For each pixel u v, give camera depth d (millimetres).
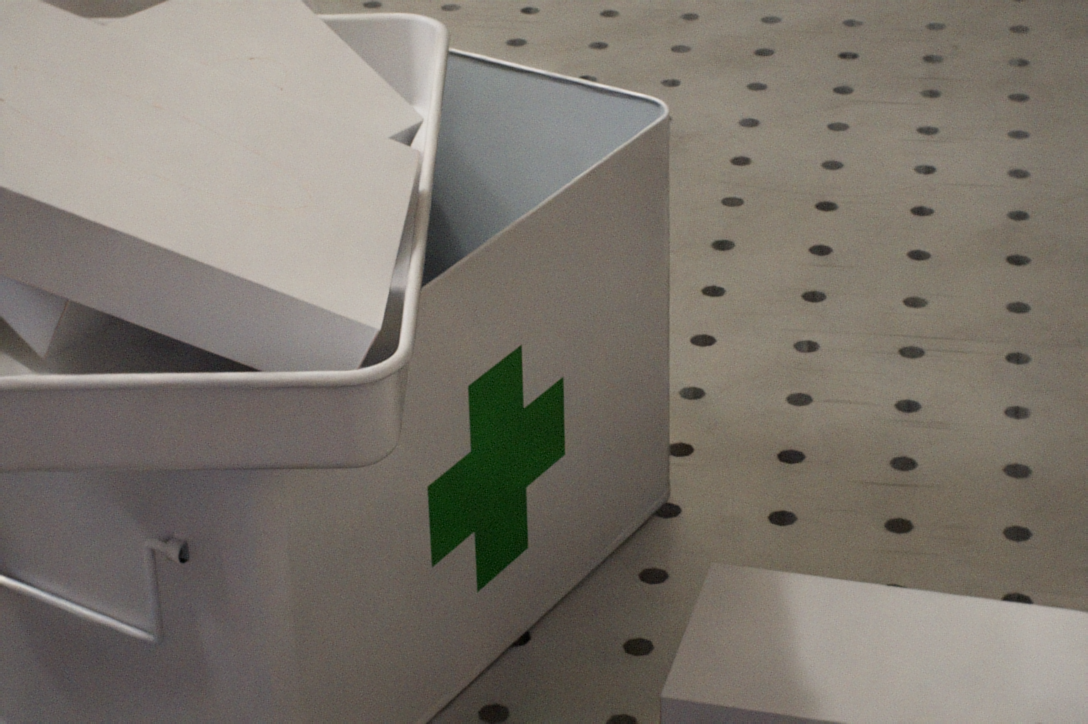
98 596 945
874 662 979
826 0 1637
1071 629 994
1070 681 966
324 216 860
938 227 1366
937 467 1165
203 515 892
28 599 969
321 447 819
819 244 1353
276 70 957
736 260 1340
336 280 843
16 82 843
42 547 950
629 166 1038
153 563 913
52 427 817
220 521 889
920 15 1613
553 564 1070
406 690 995
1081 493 1144
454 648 1018
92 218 818
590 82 1084
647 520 1134
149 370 884
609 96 1083
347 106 960
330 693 948
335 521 922
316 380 801
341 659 949
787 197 1401
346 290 842
